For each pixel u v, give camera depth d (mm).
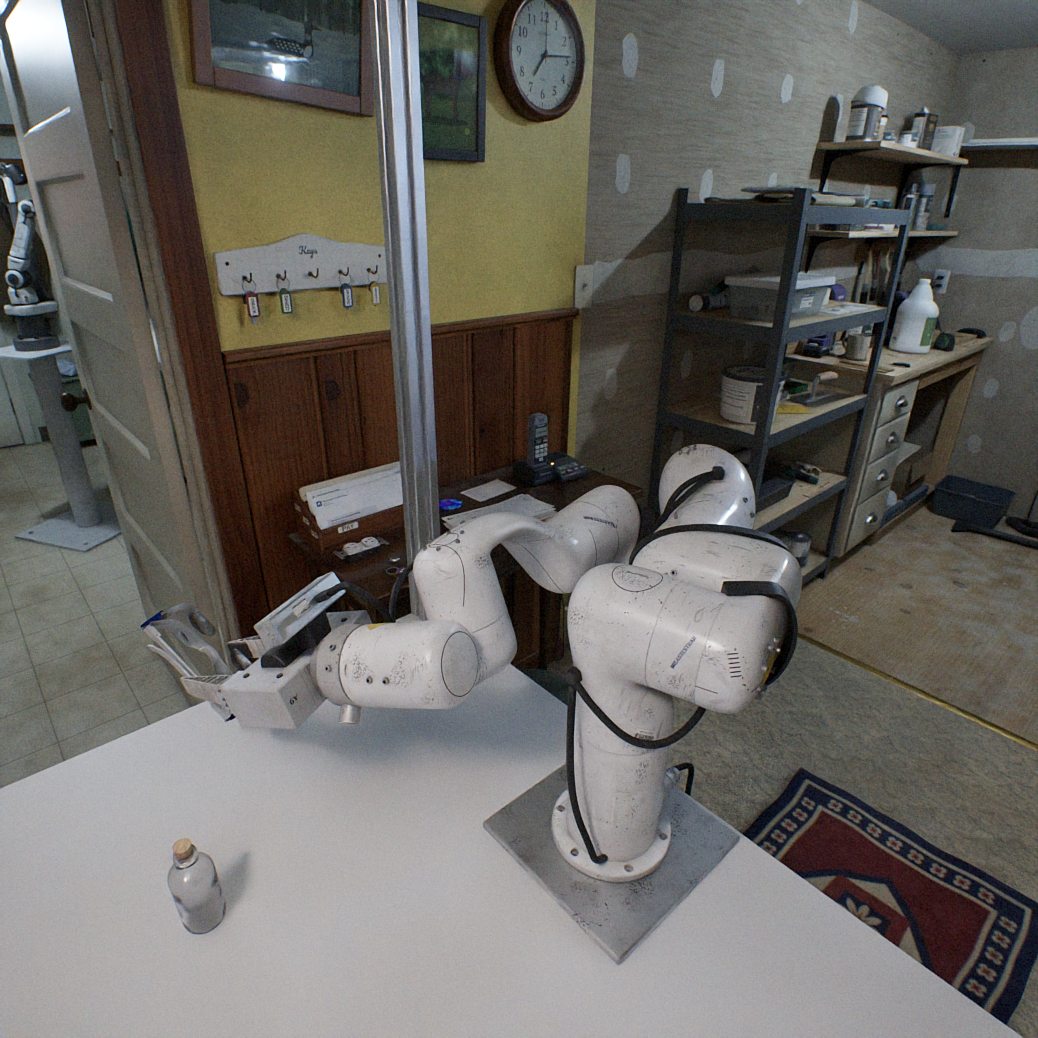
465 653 555
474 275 1544
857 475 2579
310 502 1344
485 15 1343
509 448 1792
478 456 1723
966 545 3059
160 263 1101
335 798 734
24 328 2692
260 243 1199
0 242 3665
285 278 1207
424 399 906
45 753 1829
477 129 1396
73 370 3969
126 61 964
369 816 713
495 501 1582
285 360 1289
